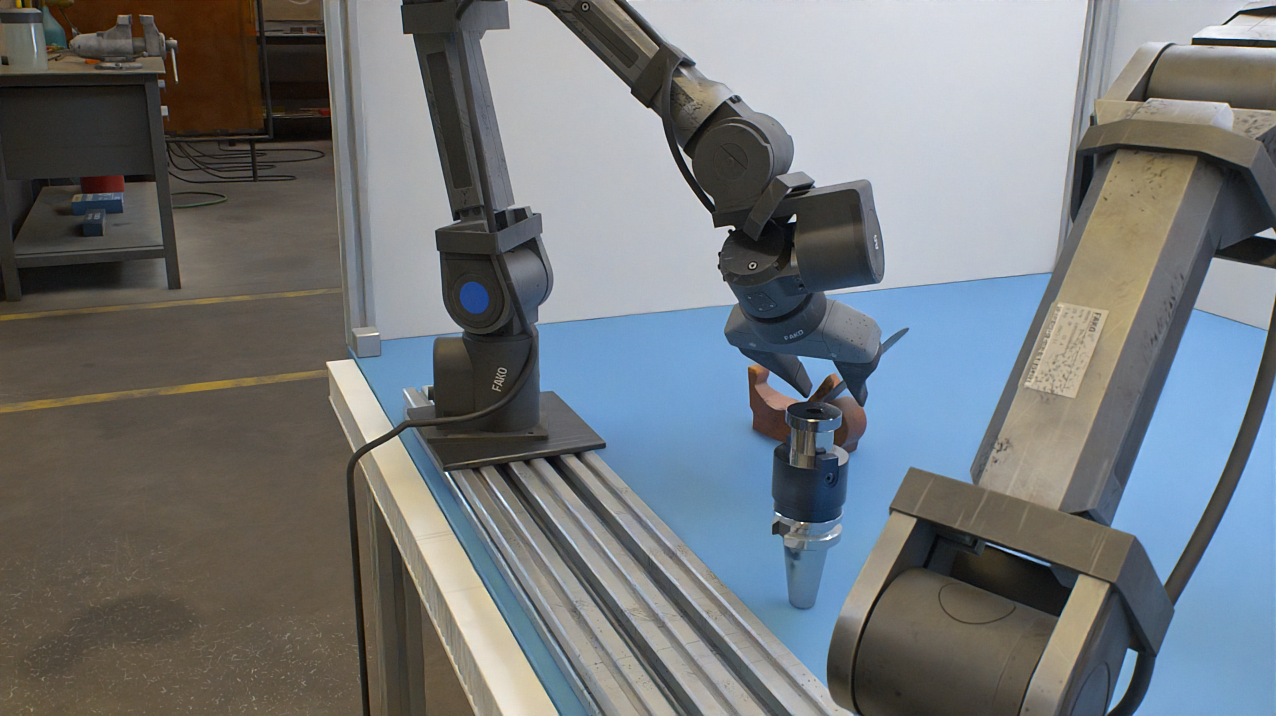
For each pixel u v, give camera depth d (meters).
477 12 0.856
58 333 4.051
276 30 9.282
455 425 0.942
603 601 0.736
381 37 1.228
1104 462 0.402
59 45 5.866
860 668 0.400
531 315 0.944
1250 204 0.446
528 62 1.299
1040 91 1.598
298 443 3.095
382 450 1.013
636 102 1.364
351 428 1.129
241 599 2.298
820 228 0.799
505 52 1.285
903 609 0.399
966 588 0.405
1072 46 1.598
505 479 0.923
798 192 0.834
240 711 1.941
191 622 2.212
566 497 0.845
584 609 0.691
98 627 2.191
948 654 0.382
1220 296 1.470
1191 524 0.884
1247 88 0.477
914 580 0.409
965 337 1.366
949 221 1.599
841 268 0.796
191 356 3.817
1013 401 0.423
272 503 2.731
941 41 1.510
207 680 2.027
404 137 1.267
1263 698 0.663
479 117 0.884
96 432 3.153
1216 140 0.431
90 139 4.438
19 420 3.232
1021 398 0.422
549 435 0.947
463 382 0.932
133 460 2.969
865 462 0.994
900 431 1.066
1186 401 1.157
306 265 5.107
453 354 0.928
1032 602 0.435
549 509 0.825
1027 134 1.610
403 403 1.121
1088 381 0.412
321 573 2.405
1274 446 1.042
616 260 1.413
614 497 0.858
